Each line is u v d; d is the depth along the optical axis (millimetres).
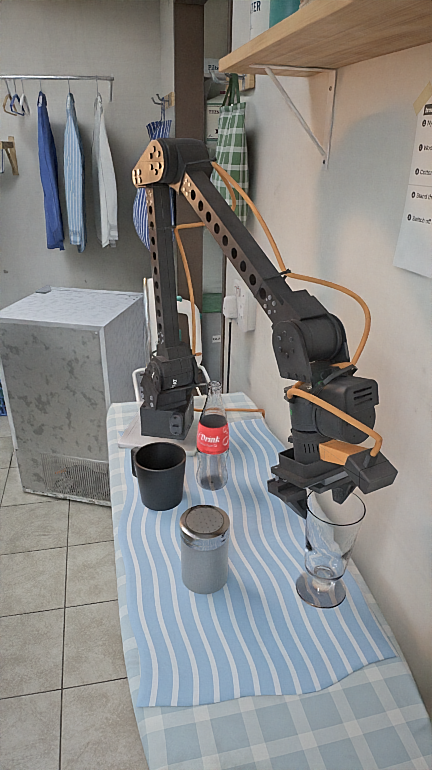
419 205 614
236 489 919
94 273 3037
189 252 2569
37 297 2108
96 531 2050
